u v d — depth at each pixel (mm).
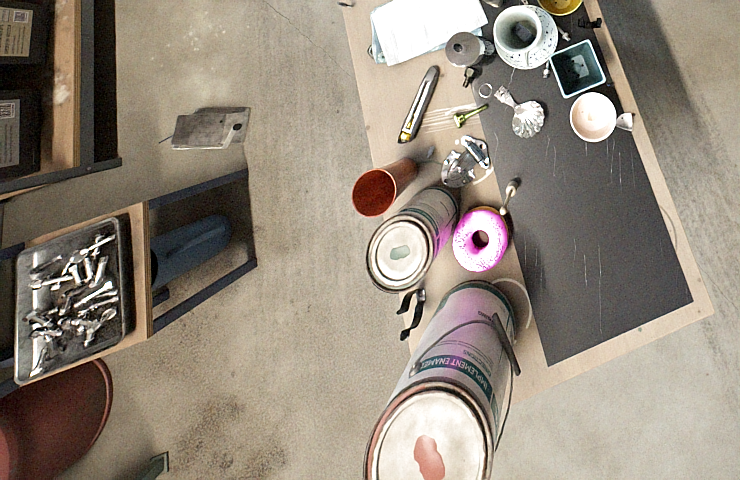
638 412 1121
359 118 1325
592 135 600
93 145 1216
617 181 618
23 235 1211
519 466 1083
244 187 1260
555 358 553
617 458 1092
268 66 1366
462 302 524
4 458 899
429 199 556
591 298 574
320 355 1143
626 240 595
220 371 1128
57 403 1012
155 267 1101
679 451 1099
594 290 577
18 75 1218
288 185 1264
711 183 1292
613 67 668
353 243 1223
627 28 1429
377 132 631
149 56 1367
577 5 638
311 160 1286
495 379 436
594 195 612
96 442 1079
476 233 595
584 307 570
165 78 1348
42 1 1284
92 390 1075
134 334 879
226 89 1342
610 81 660
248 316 1166
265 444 1085
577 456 1092
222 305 1172
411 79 655
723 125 1343
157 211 1237
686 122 1343
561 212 604
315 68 1368
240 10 1419
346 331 1160
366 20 681
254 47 1383
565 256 588
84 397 1056
